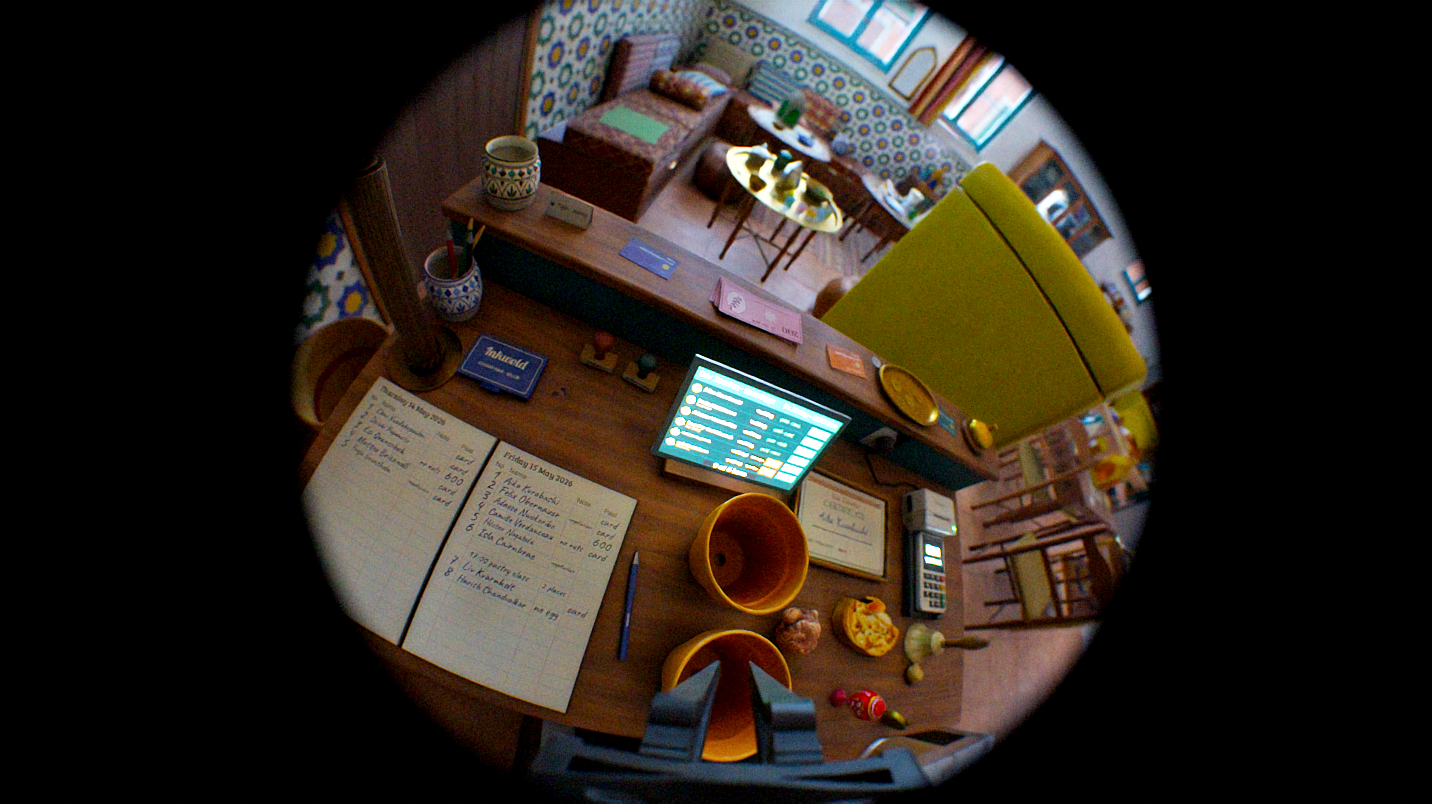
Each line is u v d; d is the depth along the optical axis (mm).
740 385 448
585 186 1672
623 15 1375
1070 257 683
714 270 574
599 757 95
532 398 478
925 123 2822
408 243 990
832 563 559
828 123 3127
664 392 582
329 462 298
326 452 300
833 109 2996
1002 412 866
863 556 587
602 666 361
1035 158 2657
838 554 566
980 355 926
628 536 453
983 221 882
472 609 318
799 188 1985
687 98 2013
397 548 305
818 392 605
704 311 518
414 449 362
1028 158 2755
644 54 1728
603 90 1780
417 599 298
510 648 318
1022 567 1358
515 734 703
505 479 403
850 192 3246
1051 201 3050
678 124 1879
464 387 438
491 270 506
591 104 1759
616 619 396
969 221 924
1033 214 753
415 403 384
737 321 539
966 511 2046
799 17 2379
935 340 1062
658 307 505
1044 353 757
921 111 2716
